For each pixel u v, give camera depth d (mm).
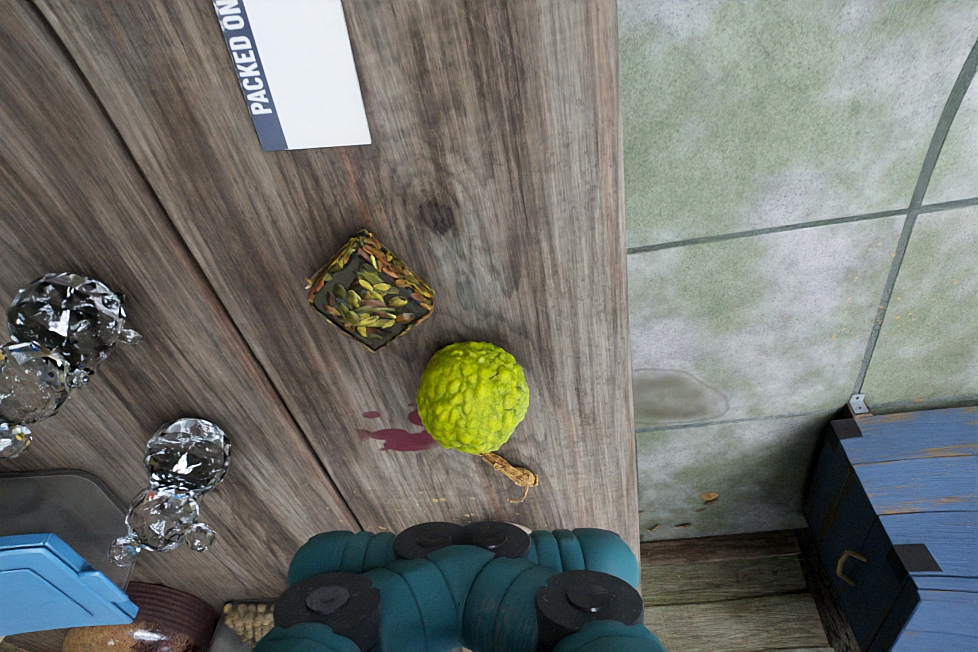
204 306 314
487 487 420
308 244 287
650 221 1273
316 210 274
